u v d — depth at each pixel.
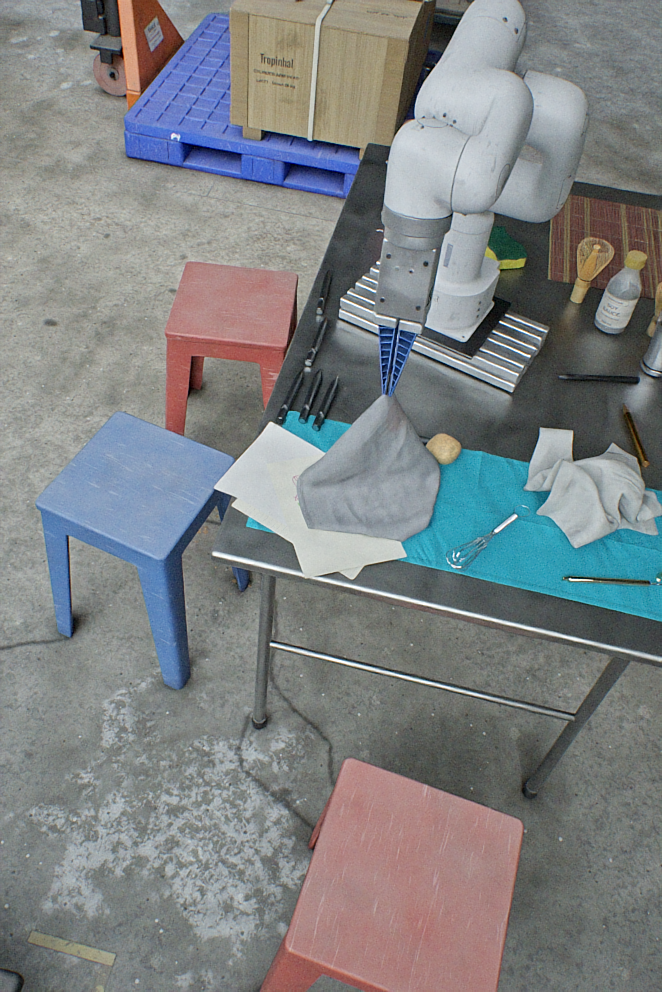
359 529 1.134
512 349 1.362
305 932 1.080
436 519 1.172
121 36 3.316
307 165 2.983
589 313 1.510
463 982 1.056
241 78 2.824
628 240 1.673
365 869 1.136
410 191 0.842
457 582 1.107
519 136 0.840
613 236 1.676
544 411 1.333
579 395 1.364
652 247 1.662
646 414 1.346
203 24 3.607
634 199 1.782
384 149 1.843
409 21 2.699
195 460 1.592
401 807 1.193
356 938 1.080
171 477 1.560
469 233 1.245
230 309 1.894
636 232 1.695
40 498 1.506
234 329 1.849
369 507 1.171
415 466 1.166
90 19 3.266
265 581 1.332
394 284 0.930
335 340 1.409
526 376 1.385
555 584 1.115
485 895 1.125
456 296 1.309
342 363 1.373
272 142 3.000
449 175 0.818
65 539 1.548
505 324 1.403
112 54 3.311
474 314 1.352
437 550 1.138
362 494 1.184
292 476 1.202
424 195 0.841
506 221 1.689
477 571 1.120
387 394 1.032
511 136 0.824
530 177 1.162
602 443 1.296
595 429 1.315
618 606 1.100
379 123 2.831
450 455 1.212
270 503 1.168
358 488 1.184
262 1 2.718
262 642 1.469
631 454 1.285
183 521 1.496
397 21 2.692
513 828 1.186
